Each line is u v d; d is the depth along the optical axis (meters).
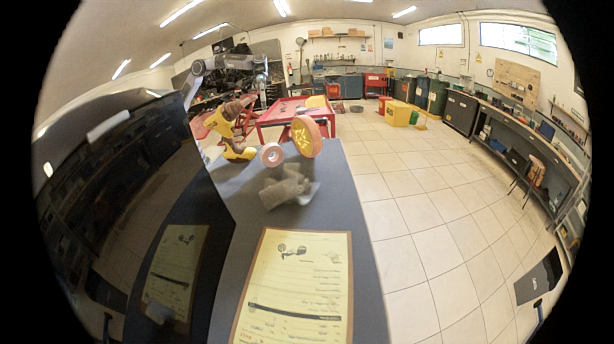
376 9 2.612
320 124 1.702
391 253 0.890
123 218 0.060
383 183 1.498
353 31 3.694
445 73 2.689
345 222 0.262
